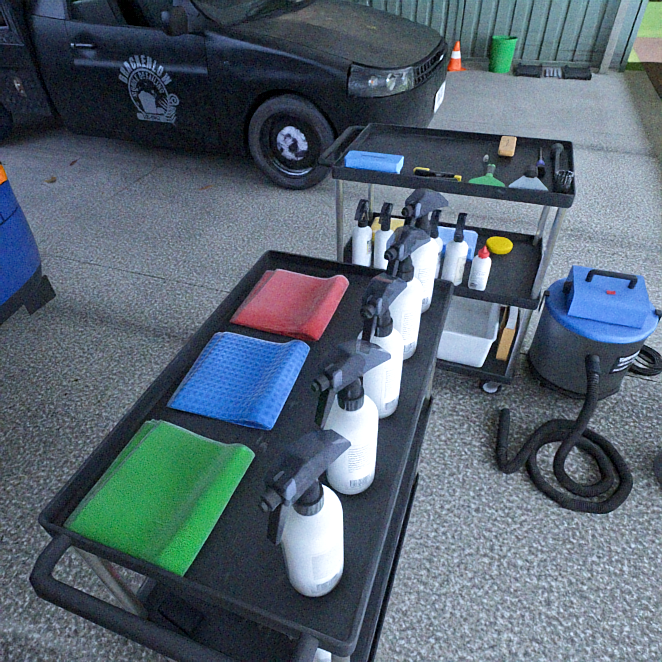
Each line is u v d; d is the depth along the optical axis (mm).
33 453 1793
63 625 1349
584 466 1693
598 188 3378
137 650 1298
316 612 570
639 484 1635
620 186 3393
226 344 921
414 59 3107
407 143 1737
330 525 494
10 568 1472
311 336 926
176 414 805
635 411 1873
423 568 1442
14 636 1331
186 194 3470
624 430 1806
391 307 811
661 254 2715
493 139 1714
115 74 3361
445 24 6100
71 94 3614
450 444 1777
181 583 575
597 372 1644
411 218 849
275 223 3105
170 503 669
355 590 588
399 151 1680
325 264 1111
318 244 2891
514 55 6037
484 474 1679
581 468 1687
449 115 4685
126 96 3441
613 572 1420
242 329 969
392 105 2966
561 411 1882
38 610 1380
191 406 807
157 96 3349
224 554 625
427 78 3162
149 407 816
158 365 2133
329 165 1557
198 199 3402
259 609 547
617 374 1772
